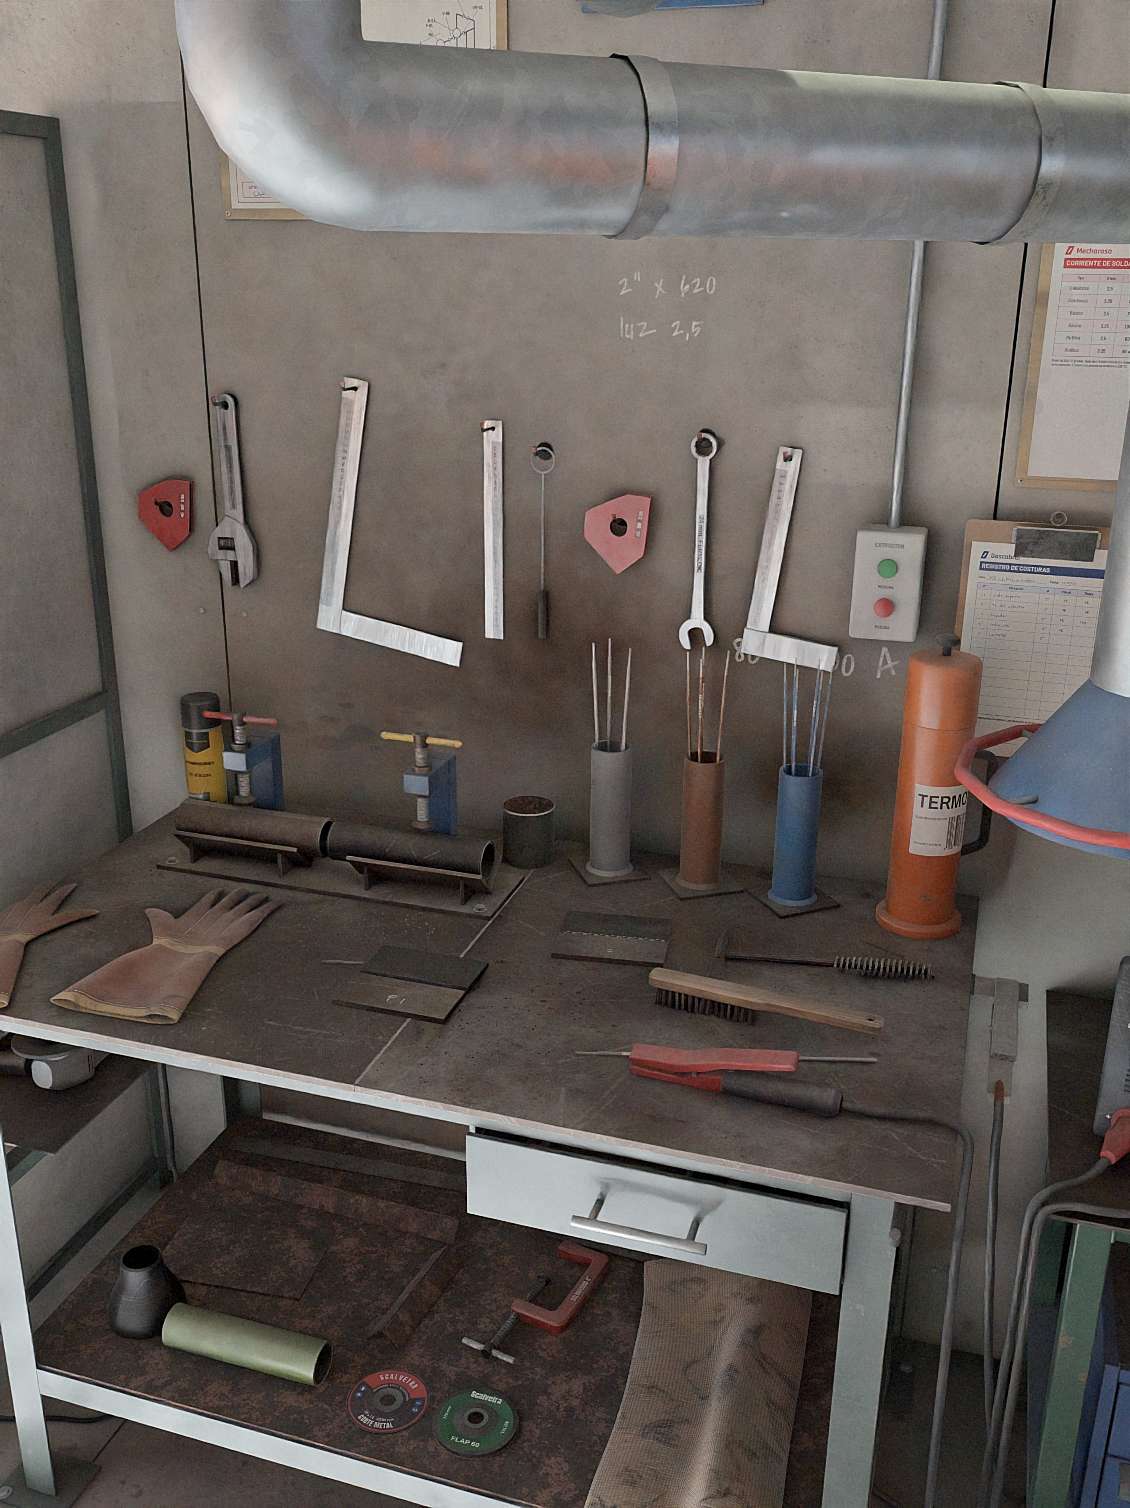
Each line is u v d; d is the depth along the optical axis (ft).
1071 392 5.818
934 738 5.937
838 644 6.491
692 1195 4.914
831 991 5.758
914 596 6.110
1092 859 6.445
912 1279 7.481
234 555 7.265
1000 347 5.867
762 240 6.024
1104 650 4.719
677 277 6.185
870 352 6.034
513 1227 7.361
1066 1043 6.255
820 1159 4.679
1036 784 4.784
